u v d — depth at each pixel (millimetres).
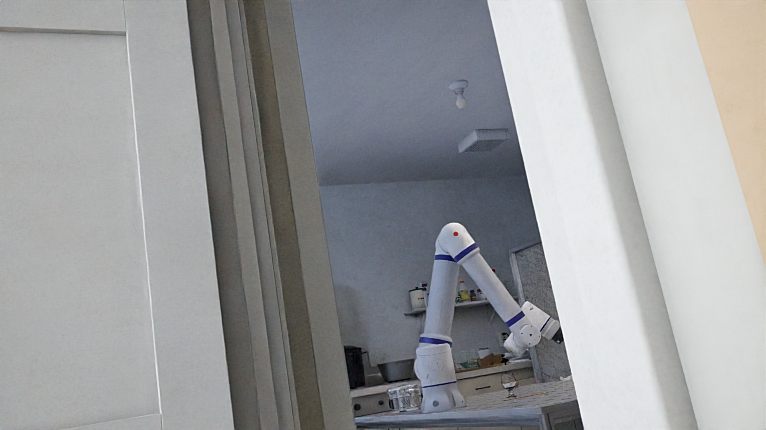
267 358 1153
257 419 1133
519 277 4600
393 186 5595
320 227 1331
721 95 218
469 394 4670
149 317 1088
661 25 241
